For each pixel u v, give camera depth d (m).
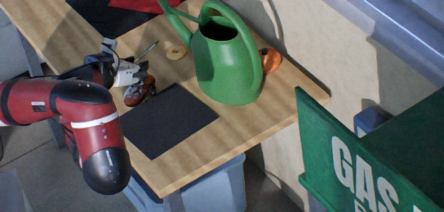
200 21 2.722
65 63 3.019
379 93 2.511
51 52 3.073
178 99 2.804
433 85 2.255
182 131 2.701
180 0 3.162
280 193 3.477
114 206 3.559
